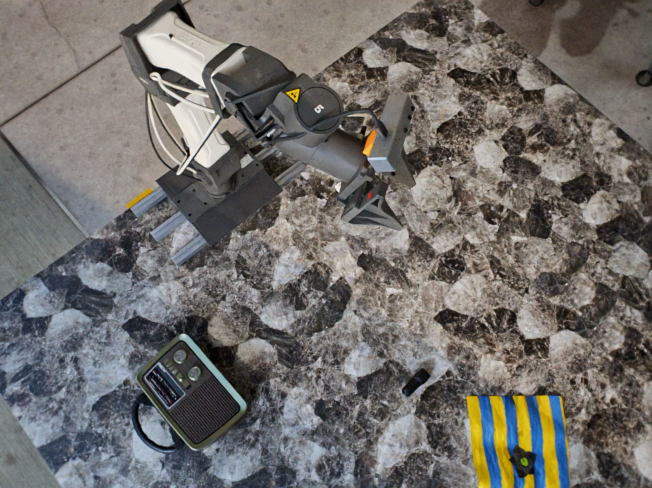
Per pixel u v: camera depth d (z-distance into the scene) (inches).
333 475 39.95
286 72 25.70
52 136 87.75
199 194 45.79
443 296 44.80
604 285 45.49
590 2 100.17
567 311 44.64
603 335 44.04
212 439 37.50
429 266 45.65
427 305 44.50
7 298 43.79
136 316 43.57
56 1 97.04
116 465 39.79
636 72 95.07
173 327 43.35
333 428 41.06
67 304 43.75
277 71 25.48
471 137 50.02
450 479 40.06
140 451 40.16
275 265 45.33
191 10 97.15
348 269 45.38
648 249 46.70
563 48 96.43
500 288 45.16
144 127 88.76
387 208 27.01
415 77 52.12
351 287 44.85
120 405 41.23
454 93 51.62
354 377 42.39
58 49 93.54
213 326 43.46
